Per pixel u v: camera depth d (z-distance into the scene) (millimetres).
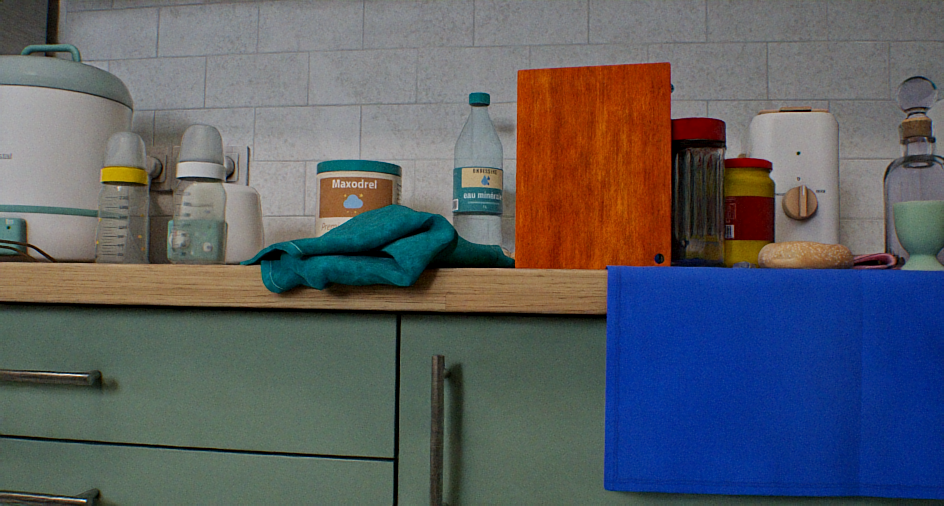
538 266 756
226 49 1376
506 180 1303
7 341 782
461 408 719
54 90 1030
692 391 649
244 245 1099
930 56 1220
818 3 1246
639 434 653
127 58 1402
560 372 708
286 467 739
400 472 724
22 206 1009
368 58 1341
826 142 955
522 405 712
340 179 1075
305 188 1349
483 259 769
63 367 773
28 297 738
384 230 676
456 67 1320
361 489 728
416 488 722
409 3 1335
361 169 1074
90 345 770
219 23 1380
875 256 735
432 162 1320
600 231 742
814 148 957
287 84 1359
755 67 1256
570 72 755
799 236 957
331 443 734
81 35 1416
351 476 730
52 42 1432
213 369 752
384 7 1341
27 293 739
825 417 634
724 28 1265
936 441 621
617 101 742
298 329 742
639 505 695
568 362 708
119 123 1118
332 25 1352
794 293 641
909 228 659
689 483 647
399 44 1335
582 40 1294
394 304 691
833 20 1242
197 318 756
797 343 638
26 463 775
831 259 661
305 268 664
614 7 1289
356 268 658
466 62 1319
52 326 776
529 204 760
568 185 751
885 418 628
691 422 648
